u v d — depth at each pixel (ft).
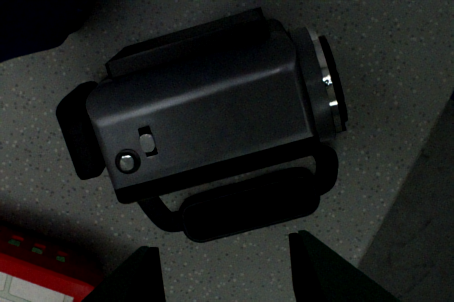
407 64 1.194
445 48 1.183
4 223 1.300
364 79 1.204
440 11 1.165
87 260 1.277
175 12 1.177
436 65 1.192
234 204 1.238
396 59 1.192
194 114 0.952
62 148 1.254
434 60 1.190
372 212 1.275
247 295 1.331
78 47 1.199
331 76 0.957
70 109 0.968
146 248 0.452
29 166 1.265
